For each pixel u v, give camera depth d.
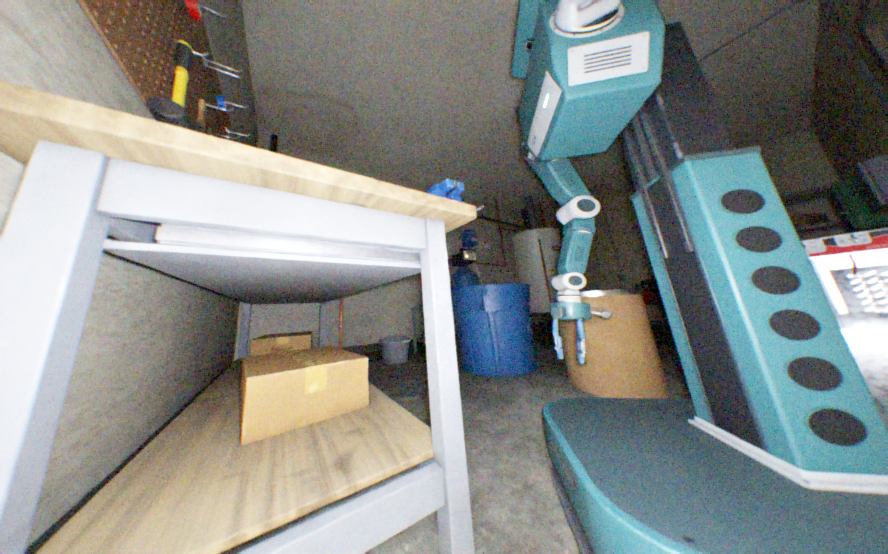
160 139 0.260
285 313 1.939
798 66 1.724
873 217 1.554
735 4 1.339
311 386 0.576
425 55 1.532
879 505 0.270
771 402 0.335
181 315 0.768
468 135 2.261
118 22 0.382
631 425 0.468
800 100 2.031
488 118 2.068
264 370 0.571
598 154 2.646
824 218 2.178
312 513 0.530
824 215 2.192
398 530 0.344
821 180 2.298
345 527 0.313
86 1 0.324
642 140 0.517
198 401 0.751
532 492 0.561
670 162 0.457
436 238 0.500
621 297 1.109
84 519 0.315
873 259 0.854
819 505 0.274
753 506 0.277
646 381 1.025
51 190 0.241
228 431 0.542
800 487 0.300
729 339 0.381
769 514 0.266
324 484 0.359
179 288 0.739
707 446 0.391
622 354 1.059
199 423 0.591
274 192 0.362
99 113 0.240
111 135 0.245
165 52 0.521
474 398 1.156
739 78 1.798
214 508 0.323
